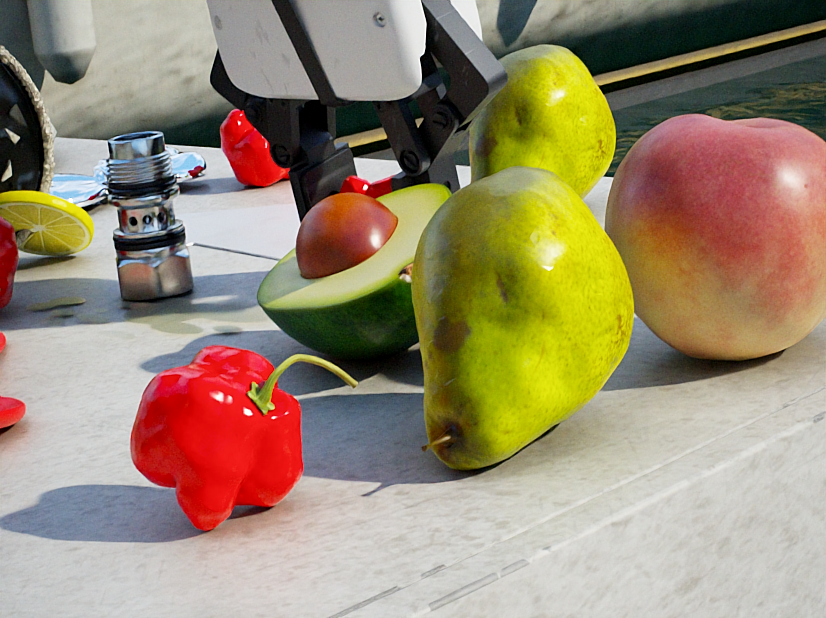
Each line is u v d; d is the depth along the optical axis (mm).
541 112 792
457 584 439
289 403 493
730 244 551
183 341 689
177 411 481
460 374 504
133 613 443
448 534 471
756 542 513
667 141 570
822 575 537
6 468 563
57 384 650
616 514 472
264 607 438
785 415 530
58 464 562
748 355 579
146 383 639
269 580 455
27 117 858
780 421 526
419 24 670
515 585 447
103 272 822
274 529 488
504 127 795
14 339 721
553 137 795
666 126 579
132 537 494
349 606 434
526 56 809
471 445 504
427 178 705
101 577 468
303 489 516
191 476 480
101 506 520
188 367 493
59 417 610
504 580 445
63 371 666
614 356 527
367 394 598
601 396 568
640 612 481
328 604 436
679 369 586
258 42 708
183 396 481
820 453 529
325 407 589
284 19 688
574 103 800
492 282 506
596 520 469
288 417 490
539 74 799
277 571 460
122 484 537
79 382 650
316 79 698
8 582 471
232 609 439
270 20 697
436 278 514
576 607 464
